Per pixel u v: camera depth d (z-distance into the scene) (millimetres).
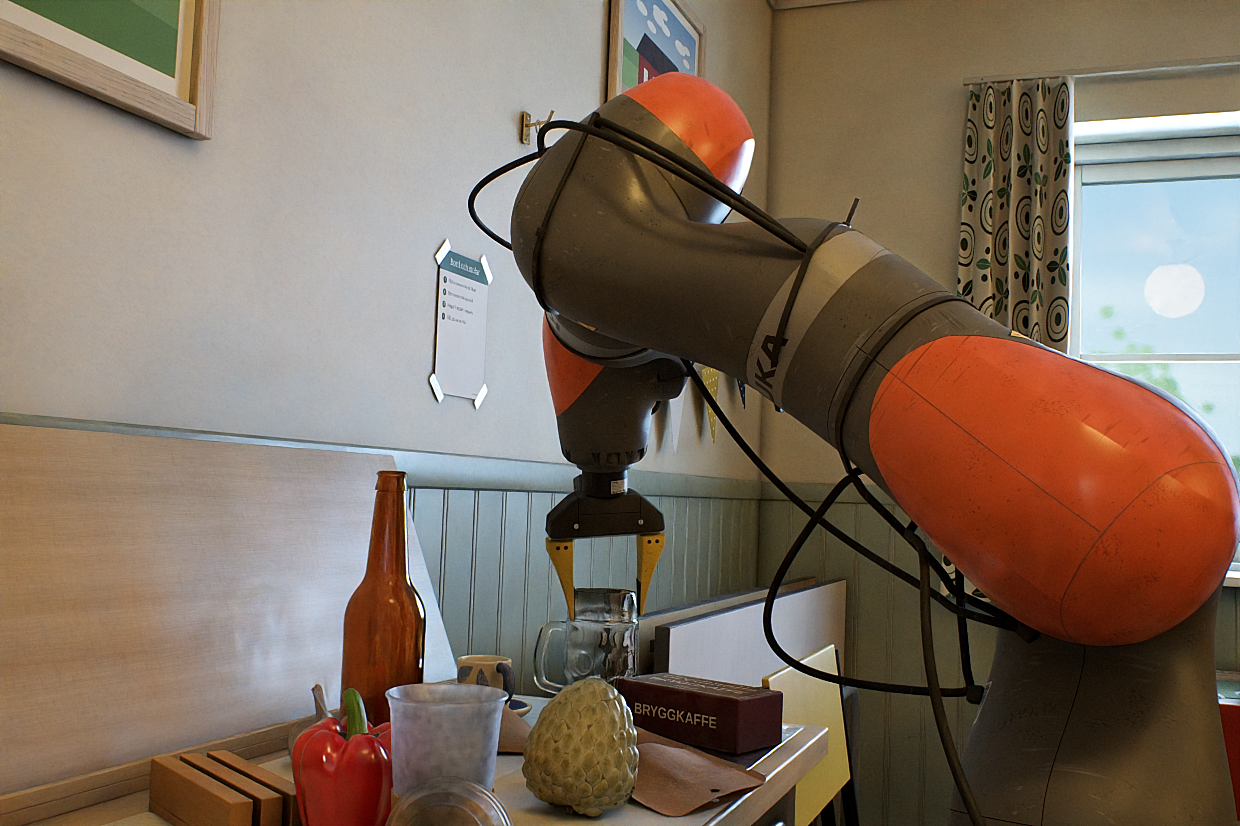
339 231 1510
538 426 2062
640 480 2505
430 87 1714
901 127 3373
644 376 1291
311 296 1458
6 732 914
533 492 2040
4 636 945
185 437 1245
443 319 1749
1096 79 3194
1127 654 760
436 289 1736
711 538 3005
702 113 914
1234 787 2046
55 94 1093
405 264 1657
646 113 905
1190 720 731
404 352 1657
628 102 916
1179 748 714
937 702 650
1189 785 699
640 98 916
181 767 908
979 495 687
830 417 799
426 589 1550
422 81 1693
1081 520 651
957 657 3208
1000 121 3242
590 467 1333
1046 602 679
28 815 883
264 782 877
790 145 3485
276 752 1152
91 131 1133
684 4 2695
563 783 938
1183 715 732
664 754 1068
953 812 763
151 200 1207
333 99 1495
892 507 3300
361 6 1550
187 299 1257
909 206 3348
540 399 2068
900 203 3358
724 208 948
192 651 1127
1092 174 3409
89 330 1134
